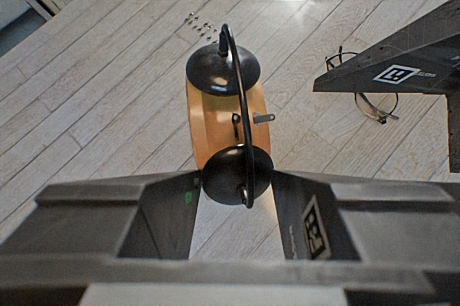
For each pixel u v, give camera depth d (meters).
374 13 0.383
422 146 0.306
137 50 0.441
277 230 0.301
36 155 0.400
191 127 0.142
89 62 0.451
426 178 0.293
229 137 0.150
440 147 0.302
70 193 0.054
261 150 0.138
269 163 0.141
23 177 0.390
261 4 0.429
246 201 0.127
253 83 0.137
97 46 0.461
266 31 0.407
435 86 0.148
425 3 0.373
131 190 0.054
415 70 0.135
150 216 0.059
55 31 0.494
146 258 0.058
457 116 0.146
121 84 0.421
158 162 0.359
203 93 0.148
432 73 0.136
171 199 0.079
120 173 0.364
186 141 0.363
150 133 0.378
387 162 0.306
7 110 0.443
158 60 0.425
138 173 0.359
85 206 0.053
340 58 0.355
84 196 0.053
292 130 0.341
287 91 0.363
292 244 0.091
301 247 0.078
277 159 0.331
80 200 0.053
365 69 0.141
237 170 0.134
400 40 0.126
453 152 0.146
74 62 0.457
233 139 0.151
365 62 0.139
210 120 0.147
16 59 0.484
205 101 0.147
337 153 0.320
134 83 0.417
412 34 0.122
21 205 0.373
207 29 0.430
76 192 0.054
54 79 0.451
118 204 0.053
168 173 0.099
